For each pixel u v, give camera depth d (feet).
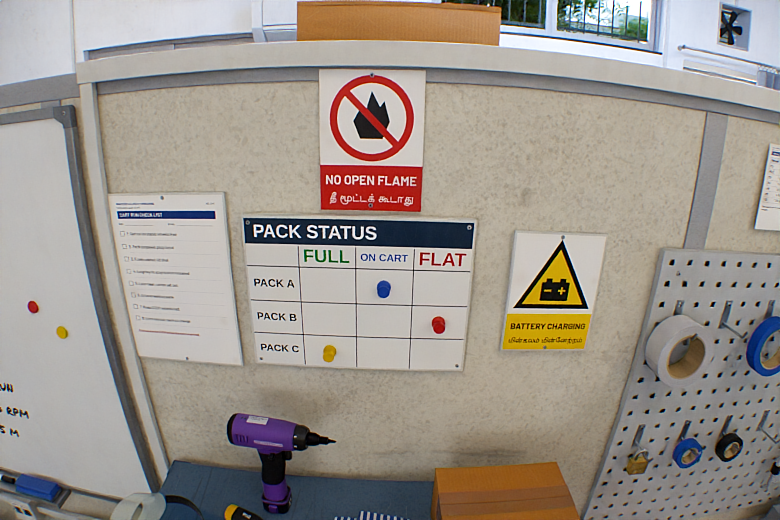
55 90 2.046
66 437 2.872
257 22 8.132
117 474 2.972
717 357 2.471
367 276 2.336
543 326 2.443
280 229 2.259
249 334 2.537
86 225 2.269
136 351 2.580
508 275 2.374
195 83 2.048
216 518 2.456
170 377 2.669
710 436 2.704
